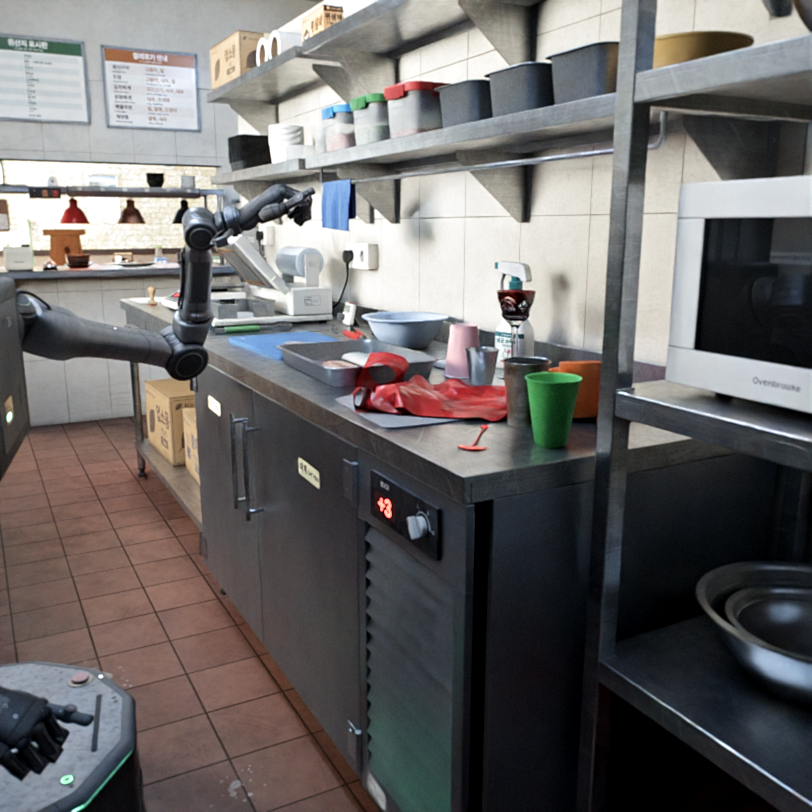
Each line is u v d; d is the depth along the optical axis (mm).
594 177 1707
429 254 2348
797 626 1181
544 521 1147
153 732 1903
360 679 1473
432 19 2026
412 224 2418
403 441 1241
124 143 4748
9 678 1662
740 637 1011
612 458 1093
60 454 4230
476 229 2120
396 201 2482
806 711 1038
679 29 1470
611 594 1145
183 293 1784
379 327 2130
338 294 2960
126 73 4670
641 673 1127
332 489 1496
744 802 1273
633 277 1046
